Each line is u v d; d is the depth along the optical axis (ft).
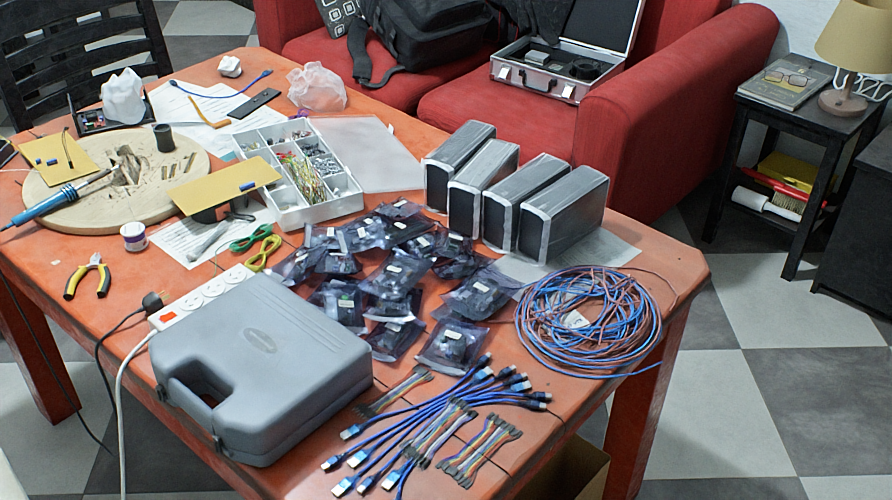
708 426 6.872
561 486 6.176
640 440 5.611
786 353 7.555
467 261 4.656
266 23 9.769
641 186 7.612
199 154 5.521
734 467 6.548
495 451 3.686
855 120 7.372
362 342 3.842
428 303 4.468
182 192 5.033
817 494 6.359
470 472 3.605
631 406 5.501
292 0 9.613
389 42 8.741
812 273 8.466
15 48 10.731
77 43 6.710
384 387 3.988
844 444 6.742
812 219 7.847
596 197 4.791
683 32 8.650
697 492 6.360
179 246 4.831
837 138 7.306
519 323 4.353
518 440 3.746
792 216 8.180
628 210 7.682
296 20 9.800
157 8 13.697
